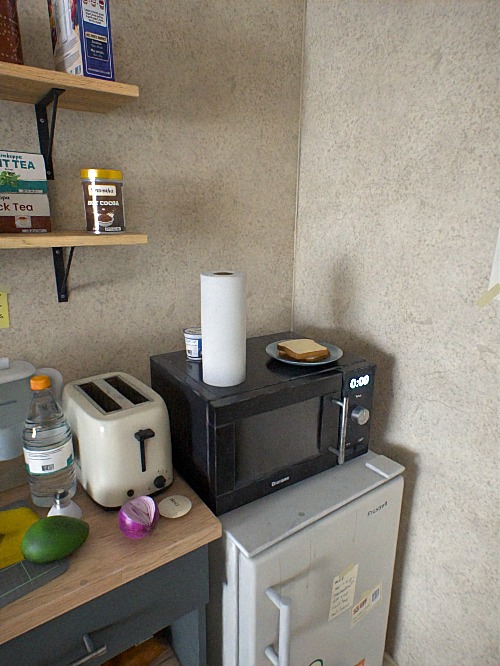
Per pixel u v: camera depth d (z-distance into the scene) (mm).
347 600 1047
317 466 1026
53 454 823
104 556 735
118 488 822
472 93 915
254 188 1296
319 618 992
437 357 1072
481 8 878
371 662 1202
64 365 1097
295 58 1274
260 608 855
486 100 895
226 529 876
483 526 1042
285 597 821
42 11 905
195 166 1173
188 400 919
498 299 931
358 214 1205
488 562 1046
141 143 1078
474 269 965
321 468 1036
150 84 1059
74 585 680
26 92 833
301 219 1395
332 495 982
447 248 1009
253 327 1418
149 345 1219
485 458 1011
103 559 729
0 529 778
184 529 797
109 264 1102
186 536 780
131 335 1181
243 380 932
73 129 986
